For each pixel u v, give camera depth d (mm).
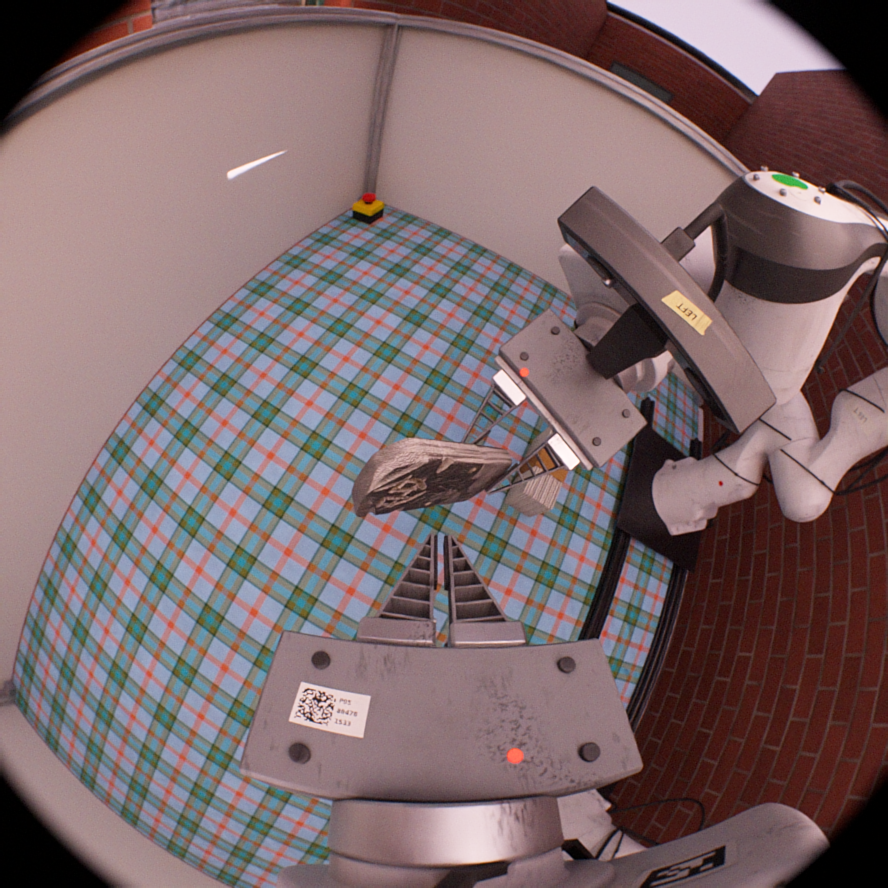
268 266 677
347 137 577
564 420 220
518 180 648
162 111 183
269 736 59
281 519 502
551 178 606
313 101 404
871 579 376
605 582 569
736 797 359
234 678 384
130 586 378
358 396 611
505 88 439
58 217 152
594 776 54
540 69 369
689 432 818
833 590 509
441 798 51
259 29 172
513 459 641
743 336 148
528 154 574
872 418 196
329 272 708
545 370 222
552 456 232
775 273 96
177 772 266
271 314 631
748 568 933
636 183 513
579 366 219
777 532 863
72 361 299
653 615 591
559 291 878
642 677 523
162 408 502
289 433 555
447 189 748
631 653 550
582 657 92
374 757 60
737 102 1447
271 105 338
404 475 175
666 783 627
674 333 108
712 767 528
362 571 506
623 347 166
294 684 75
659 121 359
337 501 536
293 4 1486
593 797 351
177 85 165
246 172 423
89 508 392
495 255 870
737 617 864
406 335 687
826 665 398
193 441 502
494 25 709
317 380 603
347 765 56
